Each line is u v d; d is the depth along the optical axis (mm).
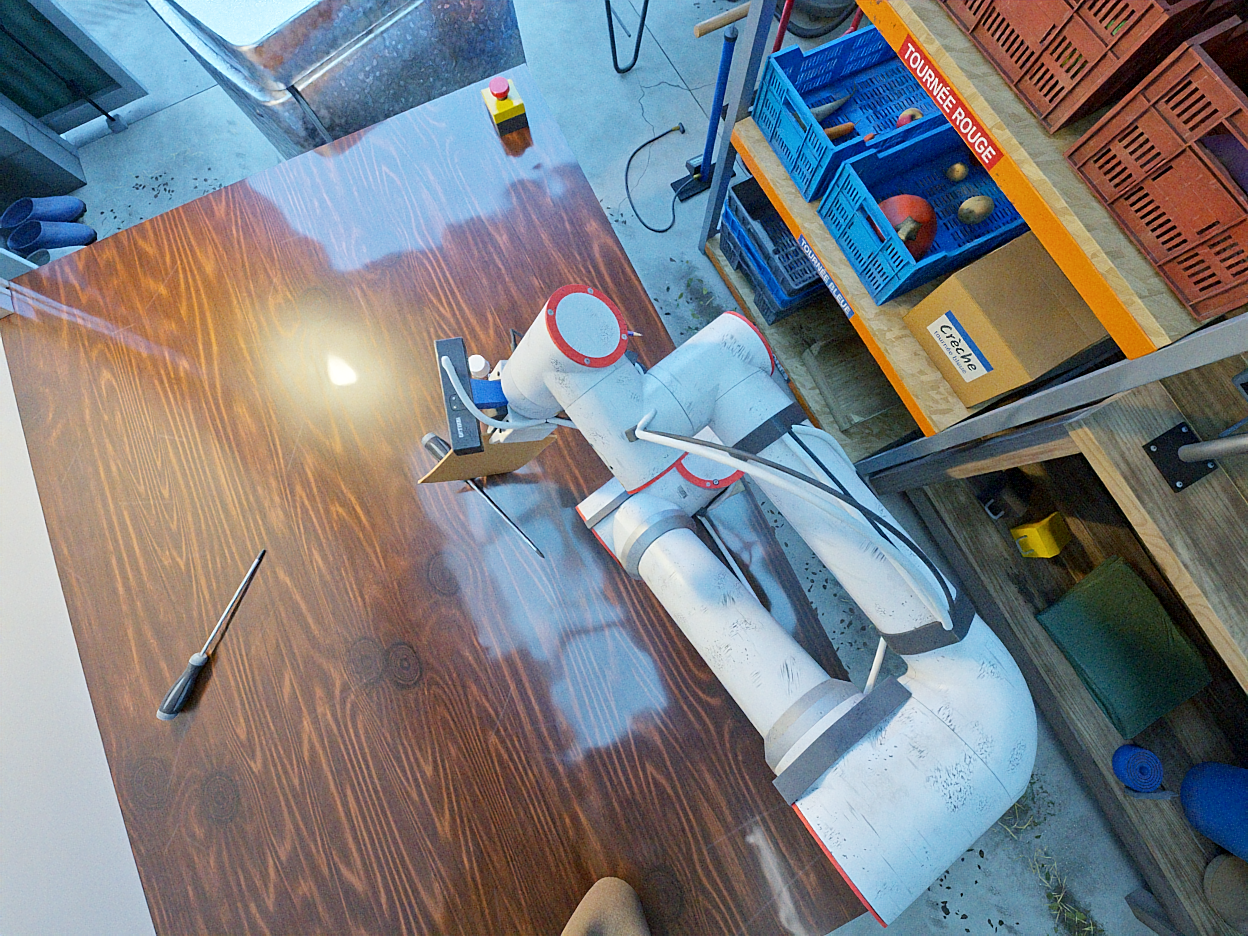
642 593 837
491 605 836
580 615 832
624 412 423
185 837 775
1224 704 1345
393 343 922
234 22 894
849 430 1640
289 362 917
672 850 767
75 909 676
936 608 357
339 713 807
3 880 622
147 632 832
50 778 716
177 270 953
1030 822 1512
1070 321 958
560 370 419
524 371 452
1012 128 692
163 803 784
